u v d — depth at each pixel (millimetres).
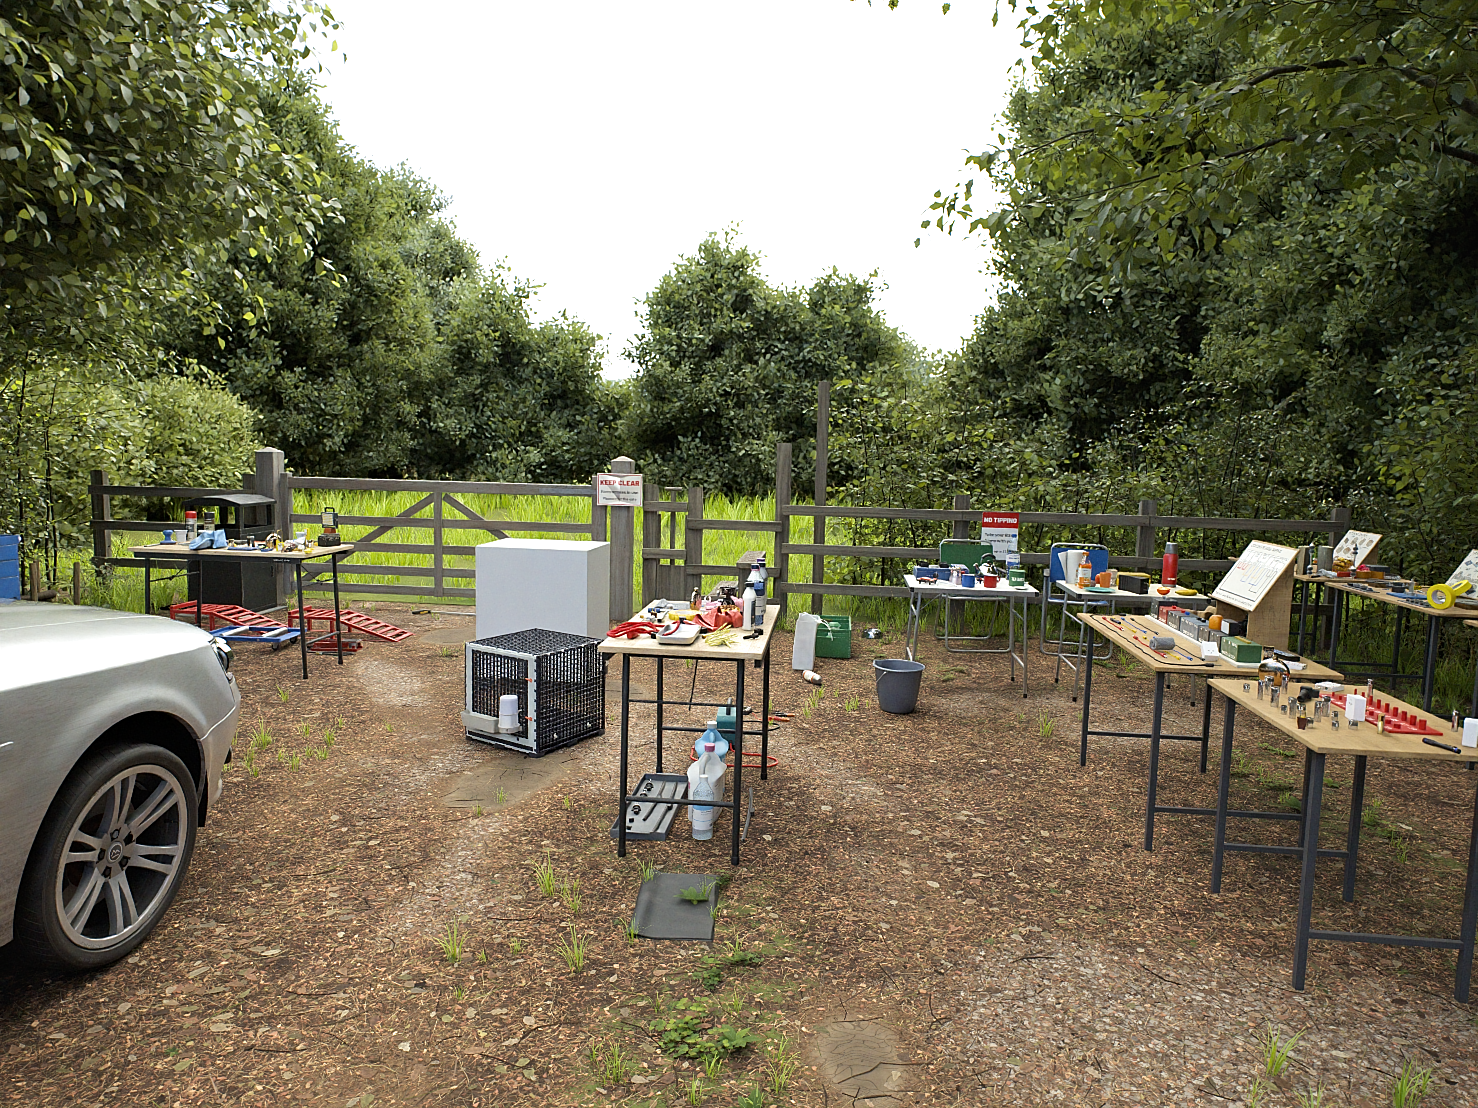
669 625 3702
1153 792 3724
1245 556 4262
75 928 2606
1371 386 13168
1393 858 3729
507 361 25198
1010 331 22543
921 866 3555
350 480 8613
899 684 5556
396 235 22802
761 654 3386
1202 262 18701
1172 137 8612
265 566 8384
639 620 3934
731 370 23062
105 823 2737
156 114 6857
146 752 2809
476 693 4852
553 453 23945
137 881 2937
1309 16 6573
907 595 8151
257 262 19554
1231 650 3703
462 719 4826
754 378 23109
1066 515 7944
